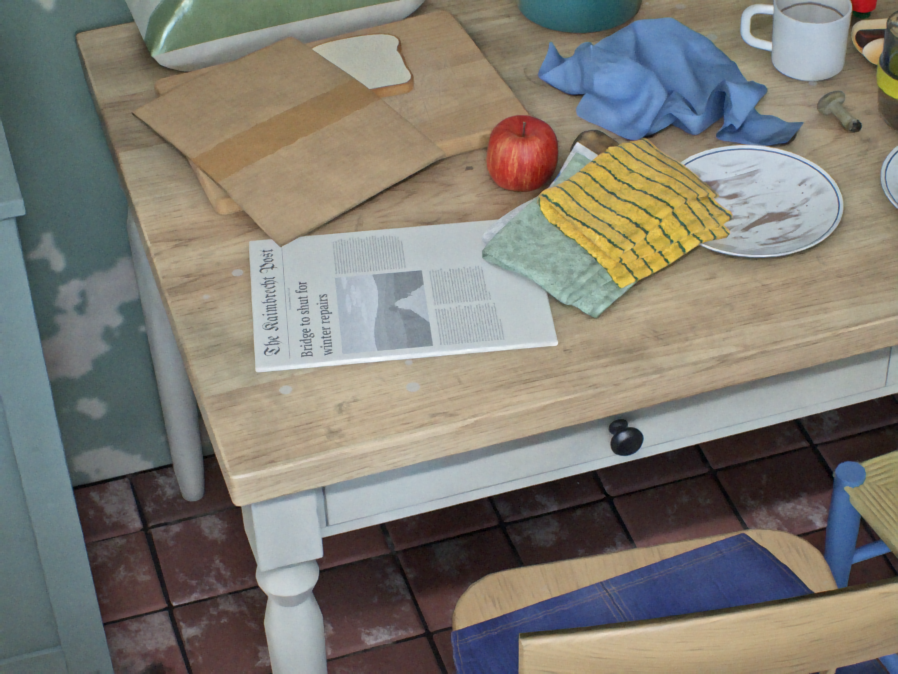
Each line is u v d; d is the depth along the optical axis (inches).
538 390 78.50
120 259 108.39
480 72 92.79
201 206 87.53
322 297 82.52
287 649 83.92
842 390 85.09
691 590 86.60
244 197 86.33
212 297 83.09
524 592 86.96
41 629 101.18
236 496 76.22
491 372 79.32
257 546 79.23
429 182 88.28
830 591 64.36
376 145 88.50
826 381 84.42
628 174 85.25
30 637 101.30
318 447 76.56
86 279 108.53
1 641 100.86
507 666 83.87
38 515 95.84
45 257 106.80
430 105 91.00
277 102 90.31
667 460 117.84
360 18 95.90
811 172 86.99
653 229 83.17
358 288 82.86
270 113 89.73
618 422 81.94
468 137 89.24
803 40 91.60
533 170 86.21
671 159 87.11
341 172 87.41
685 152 89.38
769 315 81.30
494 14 97.91
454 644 84.85
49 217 105.28
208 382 79.36
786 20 91.47
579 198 83.81
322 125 89.26
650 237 83.01
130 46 96.88
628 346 80.19
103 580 112.21
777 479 116.45
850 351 81.43
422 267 83.72
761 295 82.21
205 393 78.91
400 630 109.07
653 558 88.16
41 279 107.61
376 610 110.15
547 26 96.53
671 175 85.46
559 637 63.95
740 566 87.48
